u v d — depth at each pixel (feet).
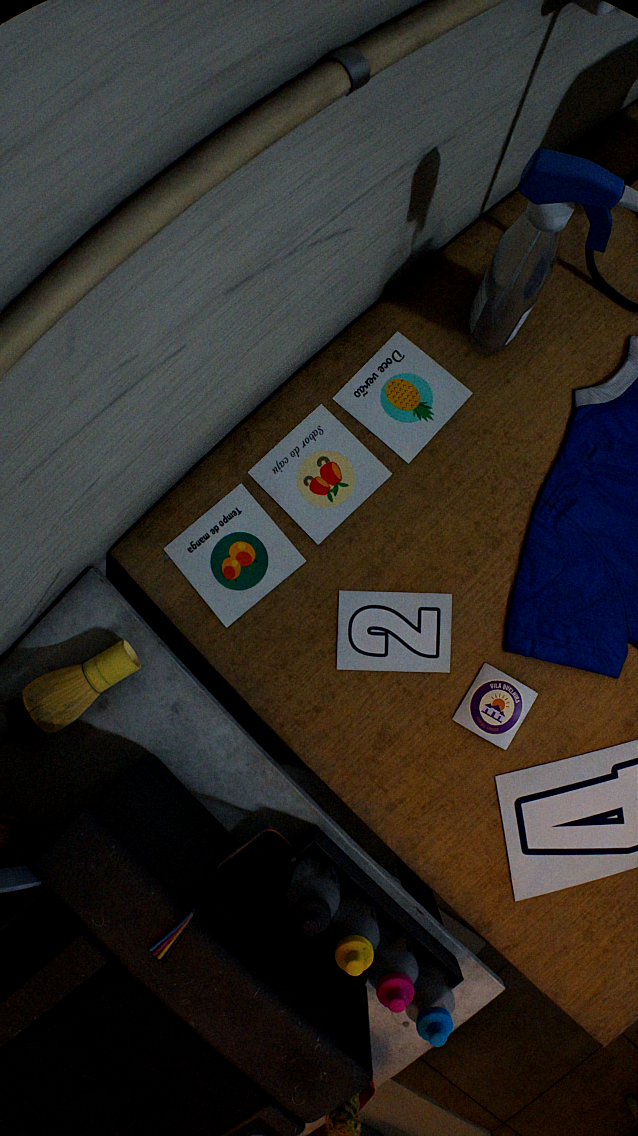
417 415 1.804
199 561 1.797
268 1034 1.132
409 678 1.761
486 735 1.723
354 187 1.179
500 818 1.726
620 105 1.827
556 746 1.734
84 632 1.766
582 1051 3.926
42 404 1.012
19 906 1.194
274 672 1.774
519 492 1.784
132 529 1.854
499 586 1.769
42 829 1.733
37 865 1.169
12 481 1.125
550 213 1.189
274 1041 1.130
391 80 0.927
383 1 0.727
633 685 1.738
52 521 1.393
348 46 0.750
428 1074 3.958
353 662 1.766
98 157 0.662
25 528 1.312
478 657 1.758
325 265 1.398
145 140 0.693
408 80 0.958
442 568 1.778
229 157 0.758
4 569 1.377
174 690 1.747
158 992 1.144
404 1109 2.209
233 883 1.434
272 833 1.621
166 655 1.754
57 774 1.742
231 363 1.469
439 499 1.790
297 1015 1.148
